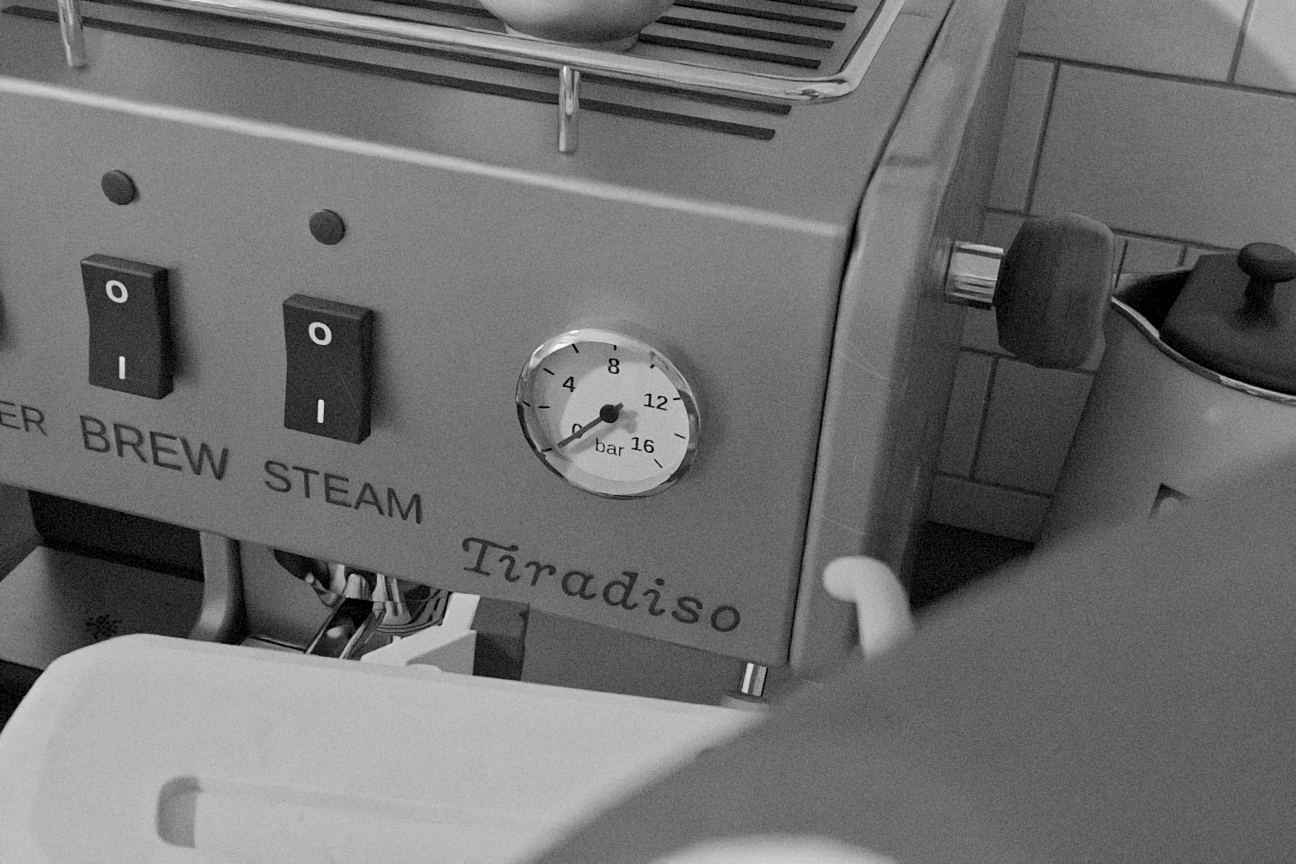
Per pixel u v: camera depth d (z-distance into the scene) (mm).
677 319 312
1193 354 571
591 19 355
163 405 365
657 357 310
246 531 378
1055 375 775
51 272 354
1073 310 371
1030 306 375
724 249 301
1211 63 677
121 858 181
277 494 369
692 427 316
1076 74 696
